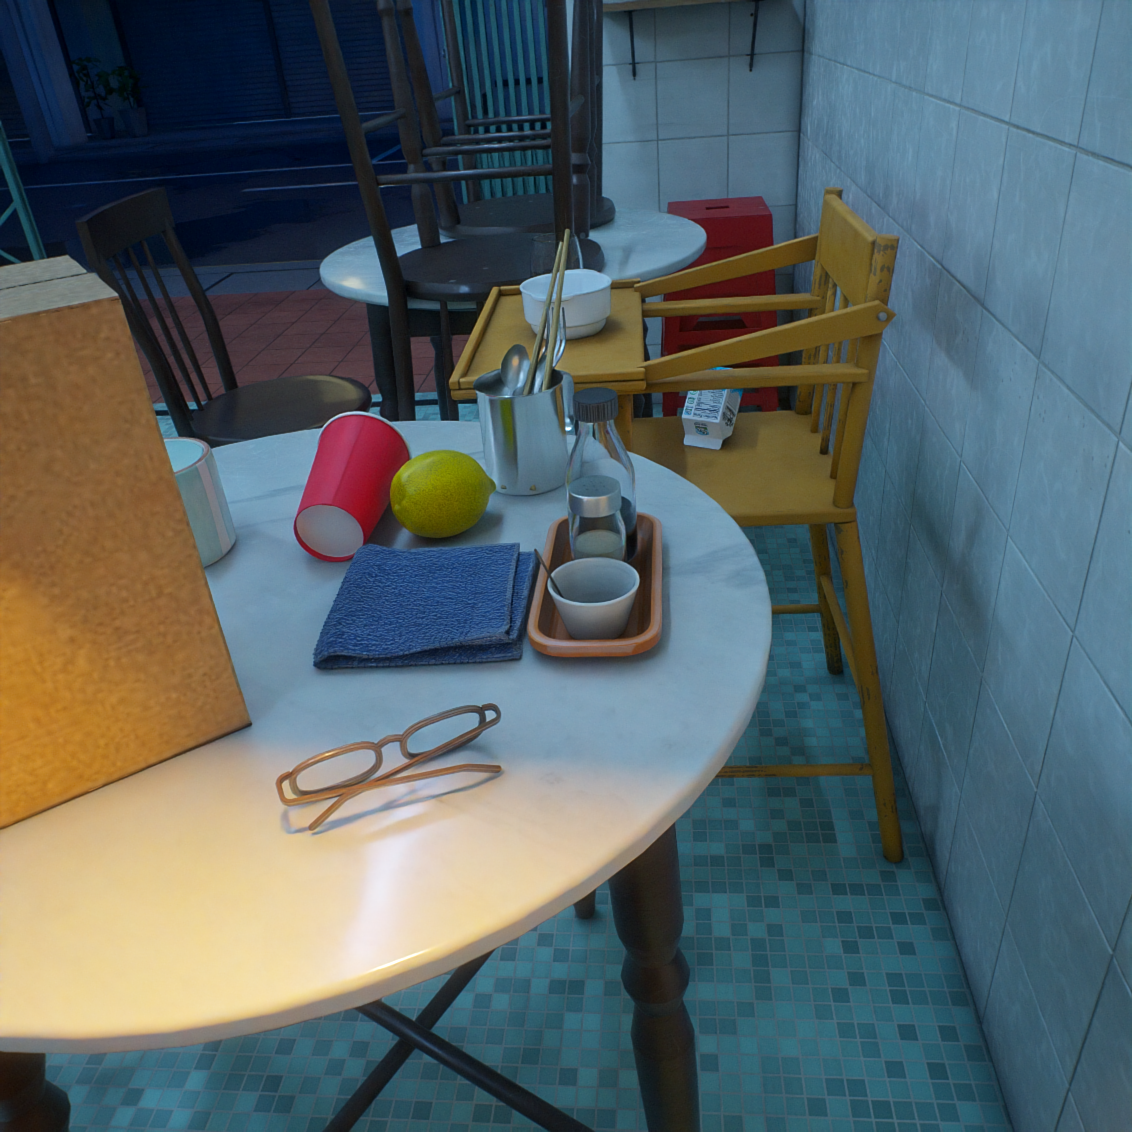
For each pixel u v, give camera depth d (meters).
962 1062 1.162
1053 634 0.946
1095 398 0.841
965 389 1.216
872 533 1.807
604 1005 1.264
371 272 1.761
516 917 0.485
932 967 1.277
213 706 0.610
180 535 0.555
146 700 0.583
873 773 1.376
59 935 0.493
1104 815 0.839
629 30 2.596
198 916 0.497
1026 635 1.019
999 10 1.062
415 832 0.538
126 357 0.501
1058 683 0.936
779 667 1.868
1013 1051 1.084
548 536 0.786
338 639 0.680
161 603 0.564
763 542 2.296
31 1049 0.452
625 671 0.653
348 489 0.799
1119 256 0.791
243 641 0.720
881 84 1.654
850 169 1.952
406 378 1.622
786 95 2.644
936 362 1.346
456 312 1.730
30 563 0.514
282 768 0.593
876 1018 1.220
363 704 0.642
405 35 1.769
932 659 1.399
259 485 0.967
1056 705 0.945
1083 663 0.877
